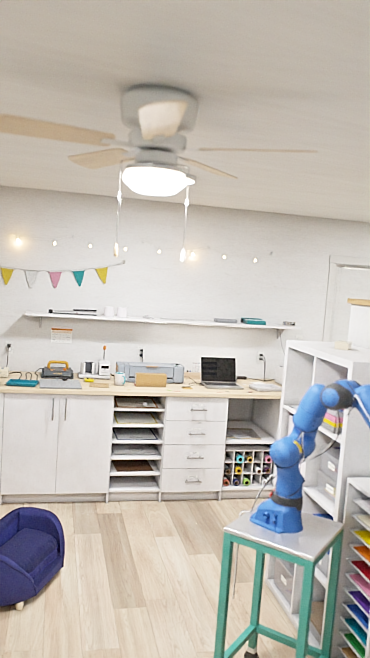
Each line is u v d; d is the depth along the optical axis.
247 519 2.423
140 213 4.946
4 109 2.324
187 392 4.477
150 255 5.005
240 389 4.752
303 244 5.310
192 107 1.927
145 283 5.021
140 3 1.317
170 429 4.476
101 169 3.581
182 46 1.550
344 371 2.986
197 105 1.958
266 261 5.248
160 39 1.514
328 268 5.392
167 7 1.327
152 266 5.019
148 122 1.634
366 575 2.480
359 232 5.423
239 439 4.712
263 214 5.193
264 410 5.069
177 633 2.894
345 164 2.909
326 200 4.206
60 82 1.930
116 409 4.393
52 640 2.769
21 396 4.194
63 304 4.884
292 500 2.317
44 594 3.152
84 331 4.948
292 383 3.318
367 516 2.579
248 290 5.239
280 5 1.278
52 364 4.918
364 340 3.233
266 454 4.805
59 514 4.184
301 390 3.335
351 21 1.329
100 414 4.339
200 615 3.063
